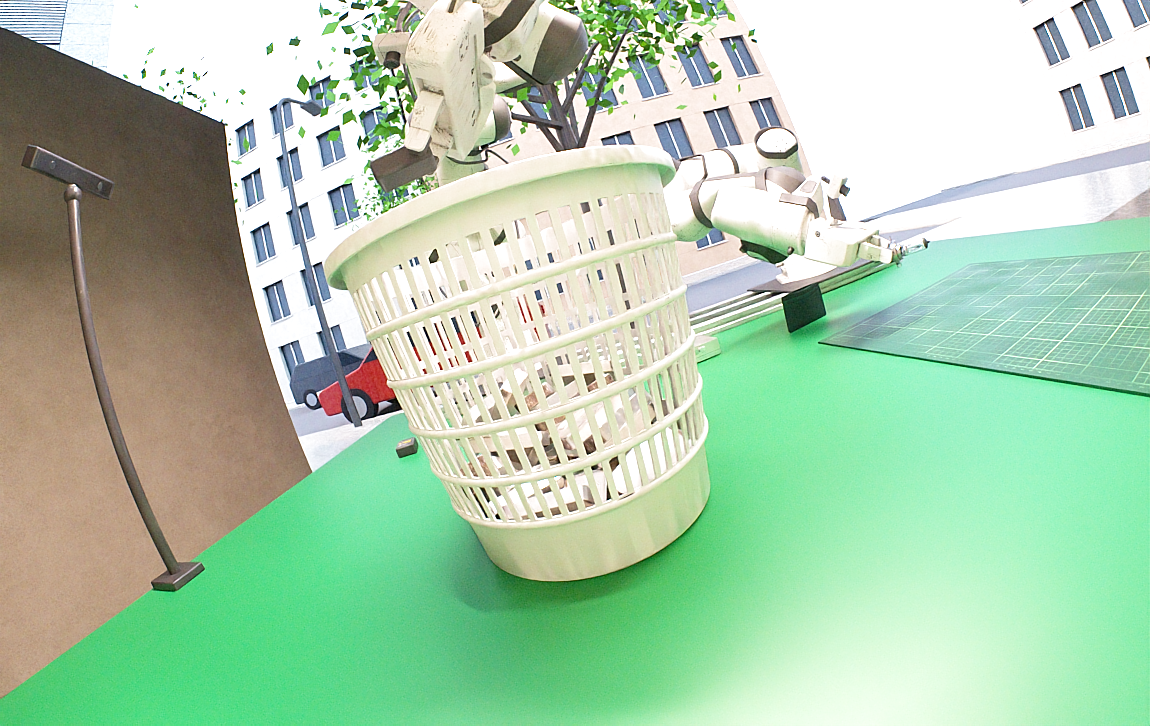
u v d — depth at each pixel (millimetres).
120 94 1524
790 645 153
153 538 352
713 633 184
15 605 525
